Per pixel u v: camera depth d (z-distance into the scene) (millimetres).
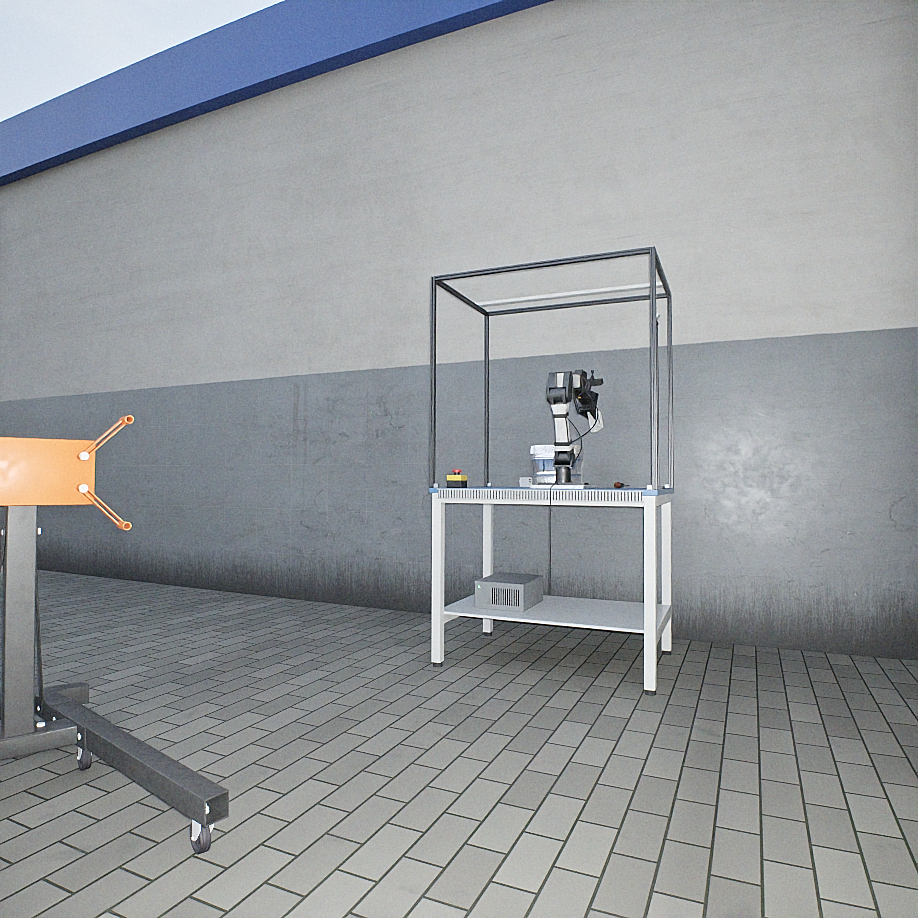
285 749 1848
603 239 3410
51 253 5461
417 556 3816
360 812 1497
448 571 3726
